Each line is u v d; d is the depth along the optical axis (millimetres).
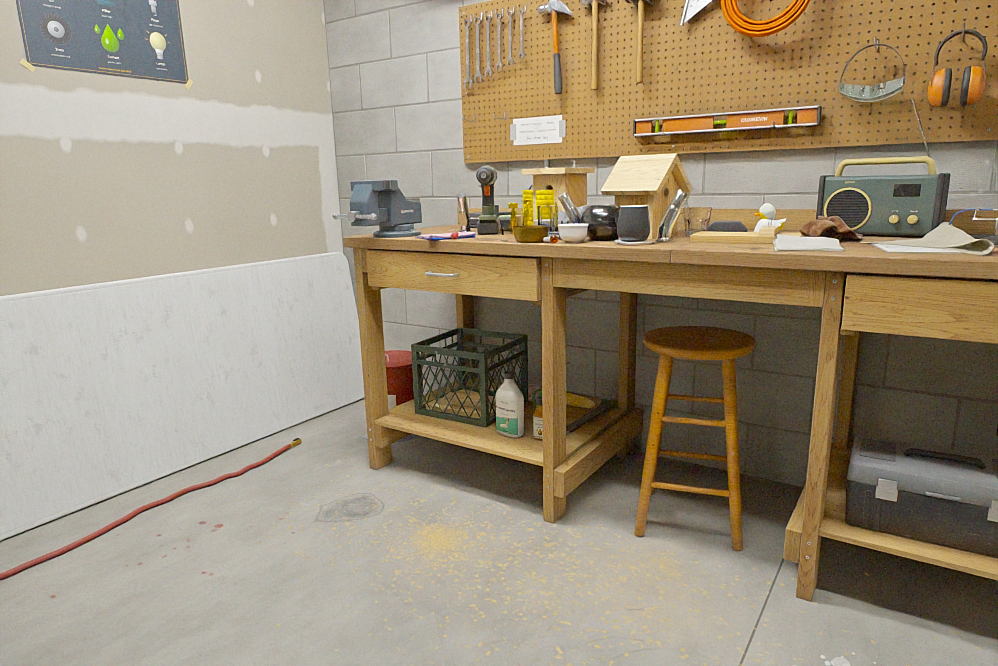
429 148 2881
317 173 3128
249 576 1842
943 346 1968
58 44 2166
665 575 1800
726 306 2303
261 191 2880
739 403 2350
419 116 2874
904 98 1872
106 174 2337
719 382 2374
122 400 2362
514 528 2064
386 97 2955
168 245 2556
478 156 2716
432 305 3062
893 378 2060
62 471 2195
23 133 2113
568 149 2485
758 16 2035
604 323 2583
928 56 1822
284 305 2954
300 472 2505
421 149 2906
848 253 1474
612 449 2334
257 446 2767
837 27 1926
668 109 2247
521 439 2249
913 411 2048
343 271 3251
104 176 2332
